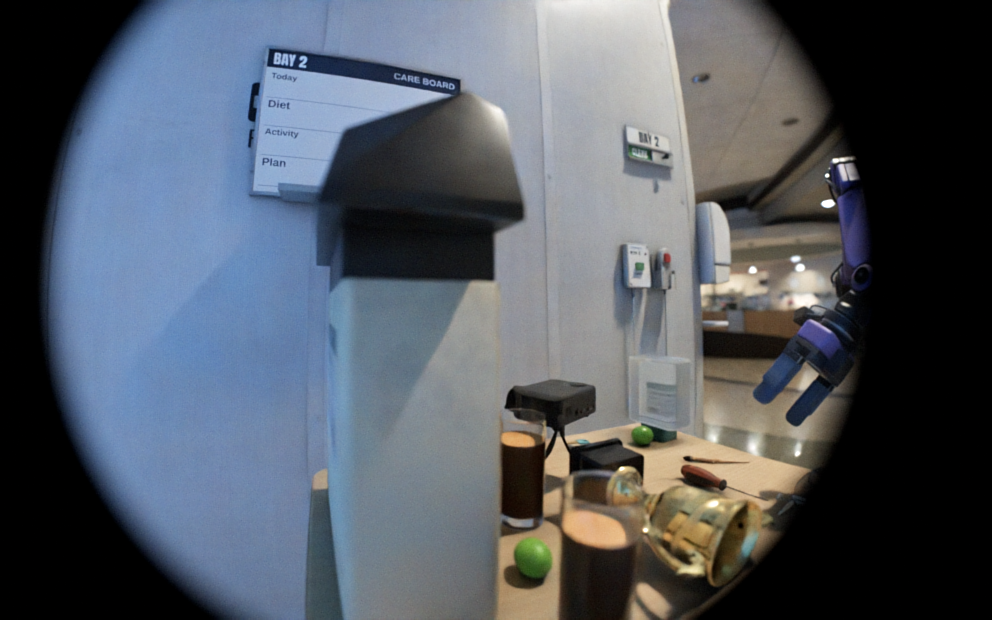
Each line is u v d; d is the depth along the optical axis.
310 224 0.774
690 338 1.116
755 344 6.714
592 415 0.969
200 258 0.699
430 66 0.898
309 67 0.788
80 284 0.614
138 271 0.657
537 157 0.978
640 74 1.148
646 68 1.162
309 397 0.744
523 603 0.303
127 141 0.662
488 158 0.282
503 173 0.282
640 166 1.104
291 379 0.736
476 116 0.295
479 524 0.281
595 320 0.996
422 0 0.908
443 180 0.259
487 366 0.294
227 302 0.709
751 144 4.636
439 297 0.285
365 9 0.853
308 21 0.804
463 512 0.277
